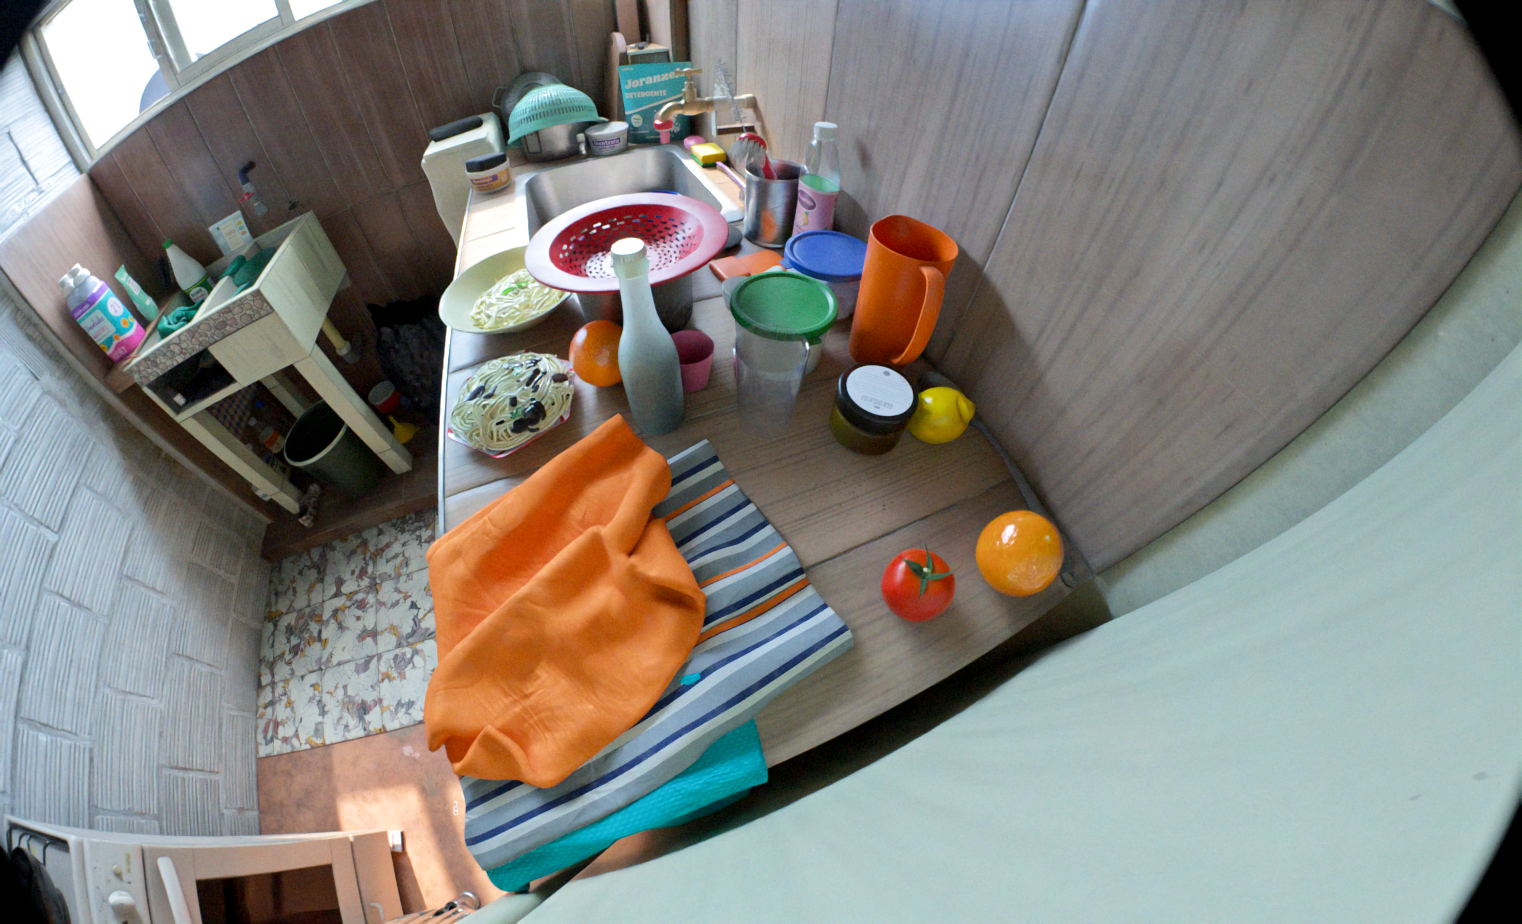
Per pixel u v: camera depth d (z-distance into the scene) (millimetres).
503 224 765
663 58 903
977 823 125
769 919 117
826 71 501
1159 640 184
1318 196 123
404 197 1102
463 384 491
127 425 662
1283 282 164
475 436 432
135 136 447
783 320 467
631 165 997
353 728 966
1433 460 64
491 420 436
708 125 951
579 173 961
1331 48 73
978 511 428
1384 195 85
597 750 294
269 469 1132
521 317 540
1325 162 111
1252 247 176
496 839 247
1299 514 191
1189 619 177
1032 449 431
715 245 453
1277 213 152
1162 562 317
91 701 369
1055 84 254
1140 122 210
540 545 390
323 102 761
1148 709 124
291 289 855
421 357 1234
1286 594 110
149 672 580
